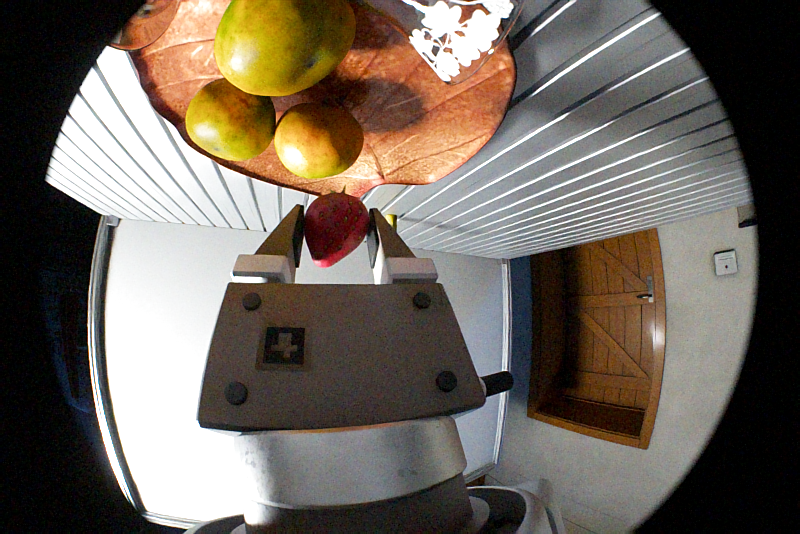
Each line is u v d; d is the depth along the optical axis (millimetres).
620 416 1095
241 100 123
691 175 197
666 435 620
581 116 178
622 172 254
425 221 545
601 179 287
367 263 742
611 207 380
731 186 162
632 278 1360
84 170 173
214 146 139
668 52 68
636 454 743
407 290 84
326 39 81
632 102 134
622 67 104
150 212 402
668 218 375
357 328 68
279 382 51
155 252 459
